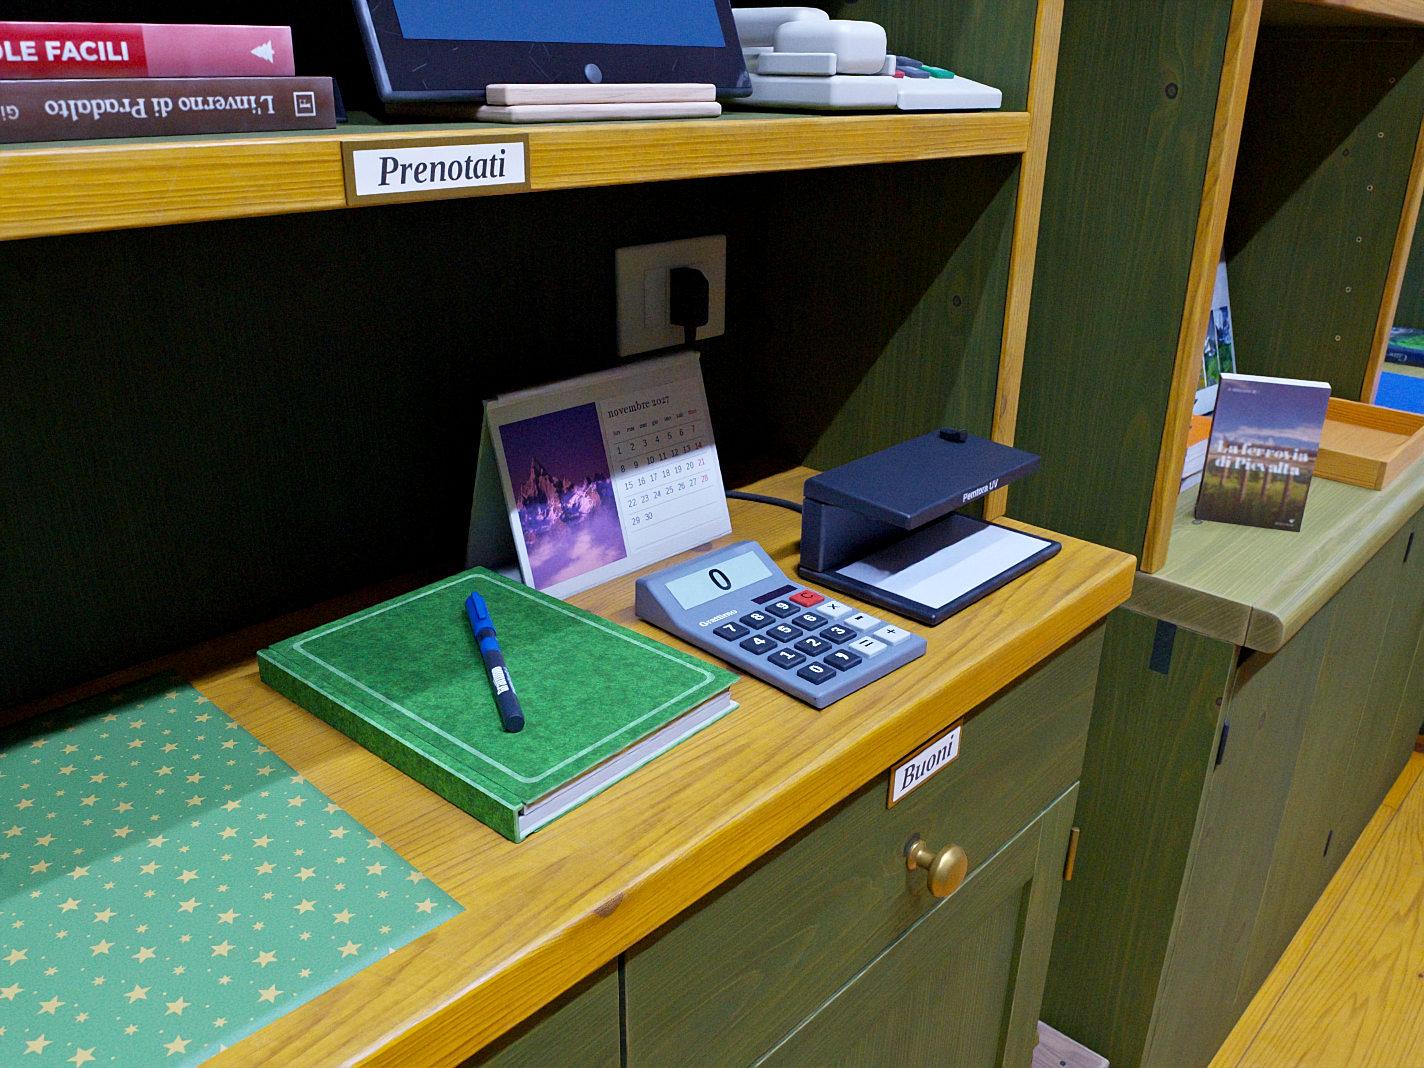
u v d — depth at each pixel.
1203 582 1.028
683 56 0.616
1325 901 1.815
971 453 0.812
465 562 0.771
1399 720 1.911
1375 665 1.581
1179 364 0.970
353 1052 0.402
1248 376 1.123
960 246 0.838
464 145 0.457
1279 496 1.137
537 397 0.732
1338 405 1.488
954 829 0.755
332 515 0.728
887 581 0.756
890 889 0.709
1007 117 0.750
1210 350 1.507
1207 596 1.009
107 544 0.628
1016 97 0.777
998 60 0.778
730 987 0.599
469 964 0.444
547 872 0.496
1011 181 0.796
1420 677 1.959
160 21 0.574
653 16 0.604
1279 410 1.108
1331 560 1.079
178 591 0.666
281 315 0.666
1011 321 0.824
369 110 0.667
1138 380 1.000
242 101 0.442
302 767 0.566
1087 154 0.976
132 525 0.635
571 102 0.542
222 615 0.691
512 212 0.765
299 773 0.561
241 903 0.473
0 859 0.495
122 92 0.409
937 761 0.702
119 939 0.452
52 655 0.622
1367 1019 1.583
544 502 0.736
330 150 0.419
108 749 0.577
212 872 0.491
